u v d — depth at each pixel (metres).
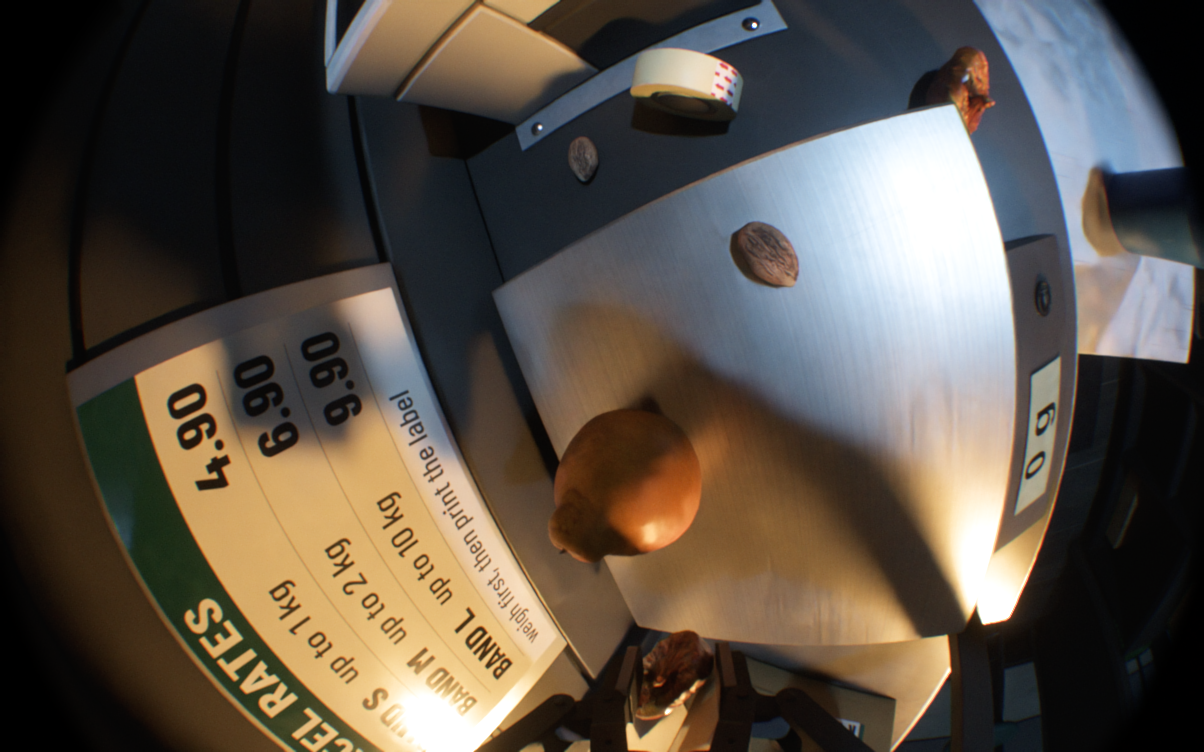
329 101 0.148
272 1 0.079
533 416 0.278
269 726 0.068
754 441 0.161
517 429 0.263
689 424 0.177
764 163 0.115
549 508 0.275
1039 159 0.057
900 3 0.065
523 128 0.214
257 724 0.064
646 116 0.174
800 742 0.072
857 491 0.139
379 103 0.182
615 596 0.322
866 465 0.133
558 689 0.237
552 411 0.226
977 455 0.099
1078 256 0.112
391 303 0.187
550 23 0.116
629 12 0.116
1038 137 0.052
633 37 0.138
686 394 0.172
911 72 0.086
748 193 0.124
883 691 0.228
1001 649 0.468
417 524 0.180
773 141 0.146
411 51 0.102
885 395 0.120
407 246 0.205
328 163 0.155
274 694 0.081
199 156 0.082
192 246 0.090
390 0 0.066
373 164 0.183
